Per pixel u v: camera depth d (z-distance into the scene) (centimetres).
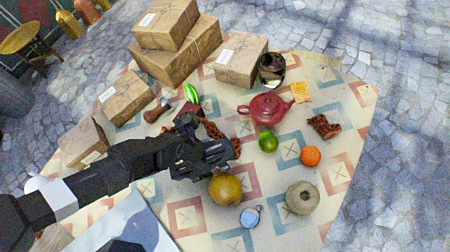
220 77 69.4
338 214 115.3
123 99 67.0
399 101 139.5
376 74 152.8
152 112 65.7
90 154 62.5
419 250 97.7
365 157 127.0
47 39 237.1
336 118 59.5
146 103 71.0
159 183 59.1
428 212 105.1
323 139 57.4
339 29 179.5
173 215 54.6
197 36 67.5
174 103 70.4
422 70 147.6
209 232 51.4
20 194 153.2
